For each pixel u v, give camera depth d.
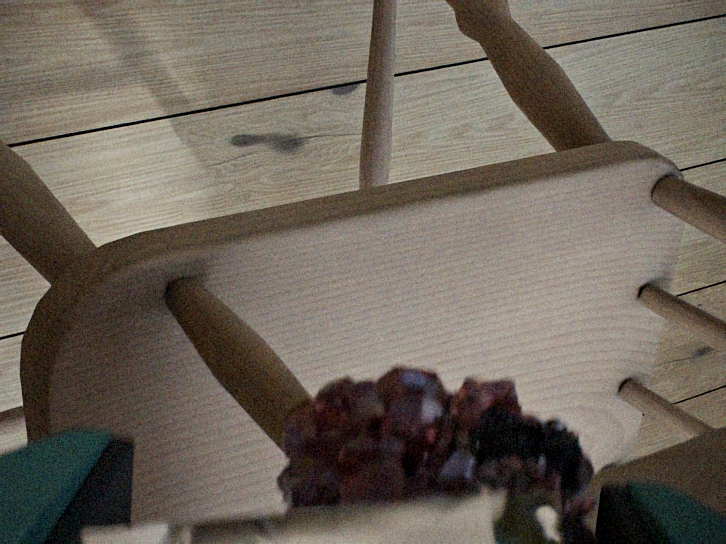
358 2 1.106
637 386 0.599
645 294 0.571
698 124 1.406
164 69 1.046
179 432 0.485
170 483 0.496
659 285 0.579
